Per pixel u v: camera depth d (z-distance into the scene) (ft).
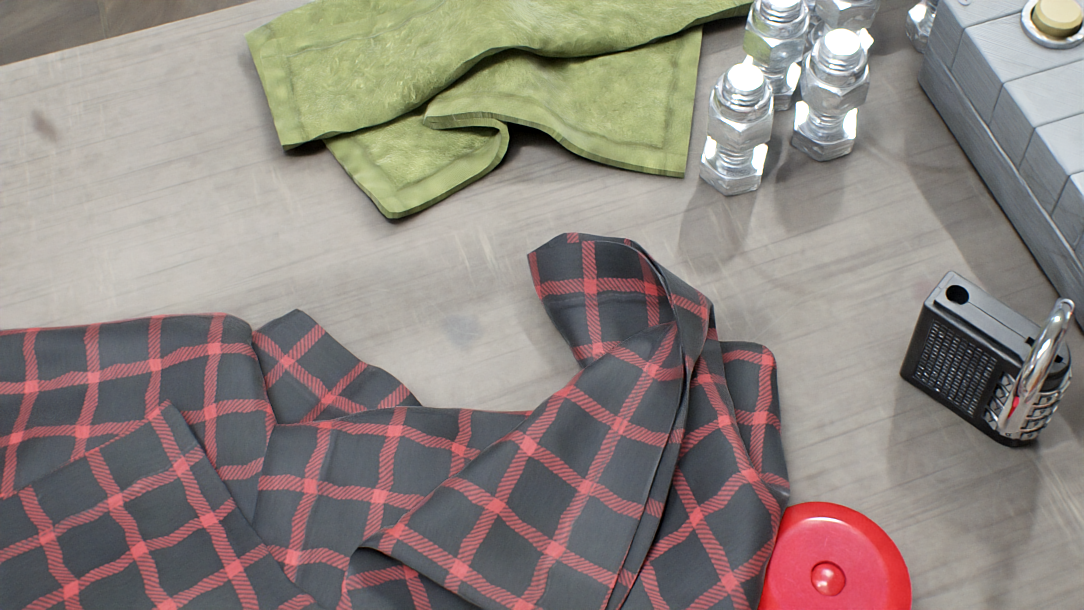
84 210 1.628
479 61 1.687
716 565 1.263
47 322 1.531
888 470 1.398
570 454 1.347
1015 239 1.573
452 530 1.273
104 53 1.787
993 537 1.352
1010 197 1.559
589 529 1.313
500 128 1.635
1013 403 1.224
